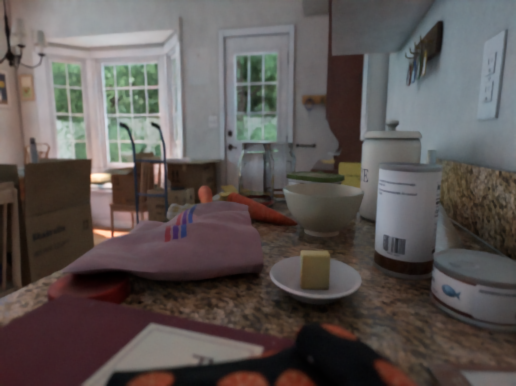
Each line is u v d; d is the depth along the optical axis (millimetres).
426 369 232
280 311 309
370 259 445
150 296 336
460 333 276
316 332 181
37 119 4584
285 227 602
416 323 291
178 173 3629
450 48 767
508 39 511
